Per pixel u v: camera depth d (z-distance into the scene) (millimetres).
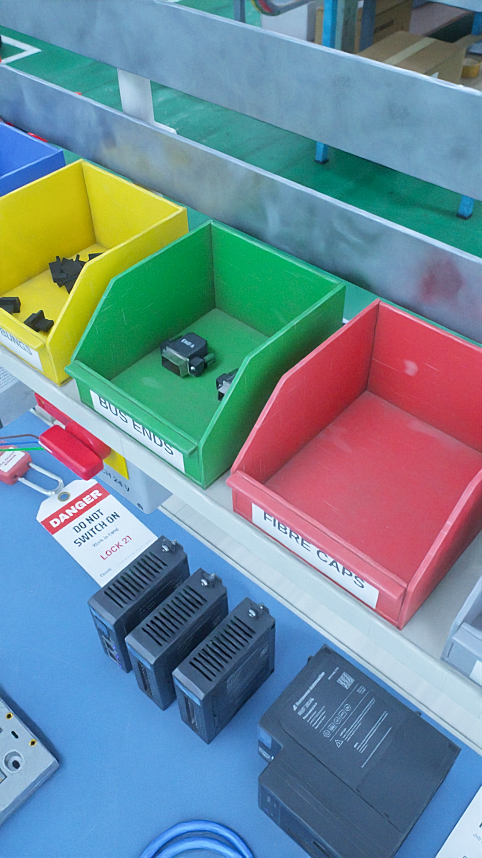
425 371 396
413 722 547
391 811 506
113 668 649
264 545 365
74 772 588
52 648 663
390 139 340
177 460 394
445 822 558
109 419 426
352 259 398
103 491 785
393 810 506
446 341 374
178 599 597
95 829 559
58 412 615
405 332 390
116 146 485
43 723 616
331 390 399
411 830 554
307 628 672
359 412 426
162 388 443
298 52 347
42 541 744
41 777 575
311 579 350
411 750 533
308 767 527
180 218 461
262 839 552
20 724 597
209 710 559
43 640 668
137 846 551
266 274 441
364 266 395
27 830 560
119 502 775
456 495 383
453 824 557
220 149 3087
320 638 665
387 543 363
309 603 692
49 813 568
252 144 3113
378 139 344
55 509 770
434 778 520
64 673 646
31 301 506
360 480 391
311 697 562
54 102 505
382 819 502
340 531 368
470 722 612
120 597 609
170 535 746
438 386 395
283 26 3401
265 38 355
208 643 565
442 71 2750
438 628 335
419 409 416
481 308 358
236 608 585
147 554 622
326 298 394
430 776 521
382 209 2728
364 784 518
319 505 380
